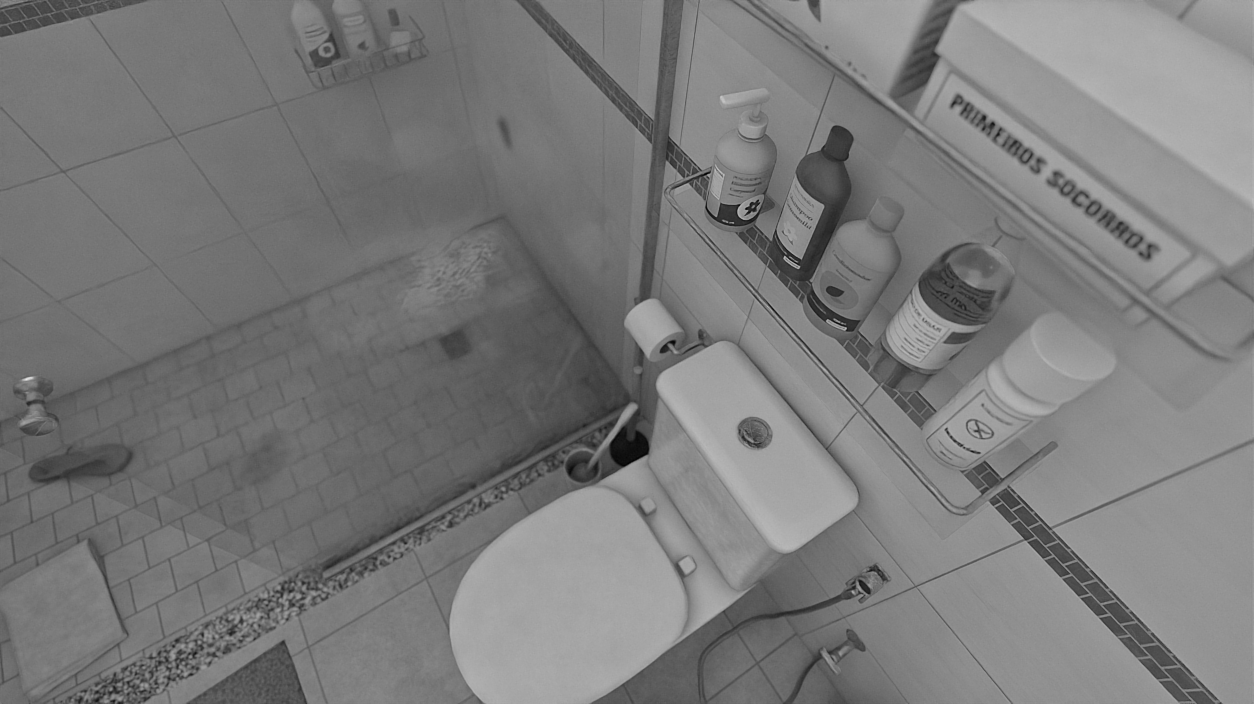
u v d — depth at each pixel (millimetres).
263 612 1579
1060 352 489
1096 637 711
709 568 1293
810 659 1567
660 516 1349
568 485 1768
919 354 630
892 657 1184
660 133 1019
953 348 610
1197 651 605
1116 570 645
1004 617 839
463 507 1738
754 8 551
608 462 1834
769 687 1531
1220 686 601
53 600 1575
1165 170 332
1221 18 389
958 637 957
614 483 1386
